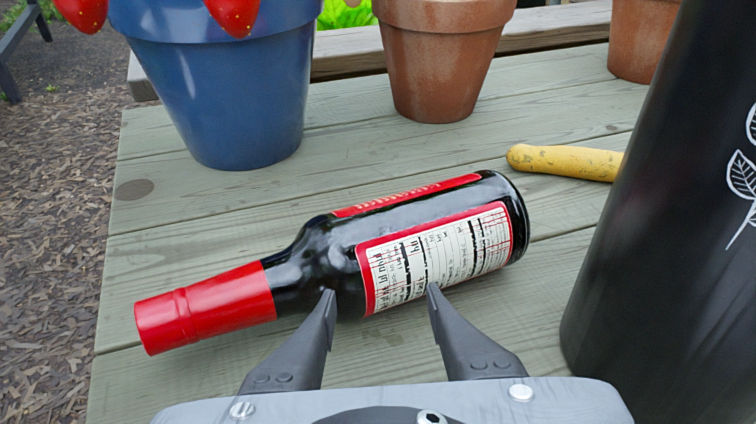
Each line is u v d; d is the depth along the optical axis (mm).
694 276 167
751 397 189
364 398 114
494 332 266
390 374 246
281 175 389
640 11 484
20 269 1438
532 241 330
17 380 1143
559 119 466
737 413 197
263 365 141
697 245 162
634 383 207
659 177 167
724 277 160
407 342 261
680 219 163
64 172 1855
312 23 349
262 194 368
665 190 166
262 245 323
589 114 474
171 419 114
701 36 144
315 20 355
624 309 197
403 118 467
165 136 439
